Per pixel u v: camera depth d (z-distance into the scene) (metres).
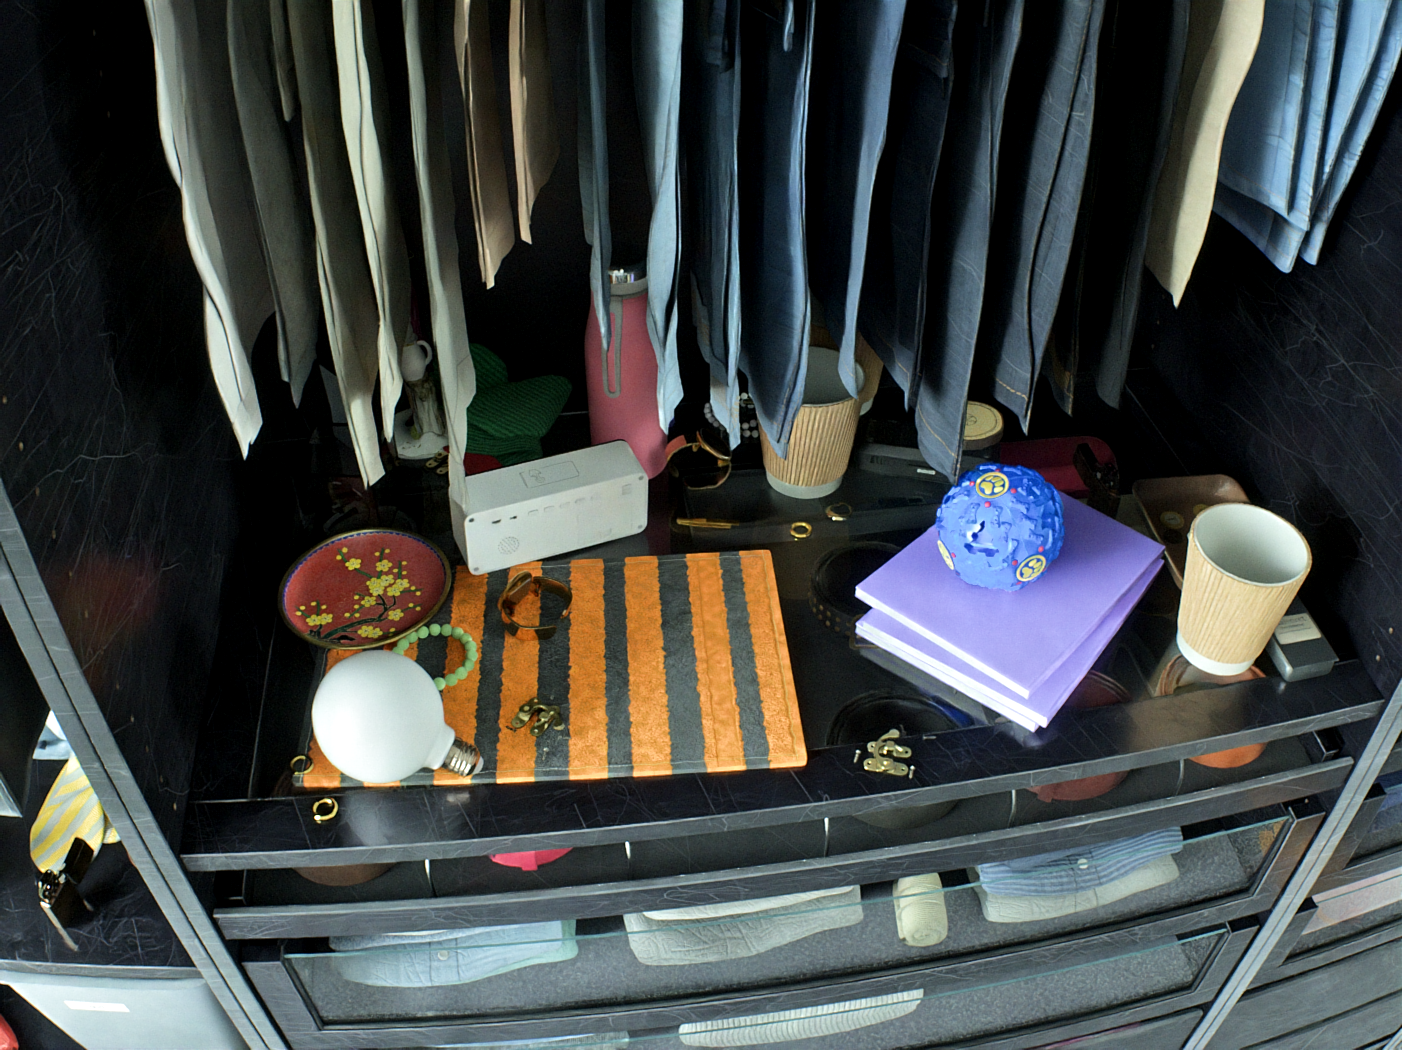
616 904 0.887
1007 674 0.902
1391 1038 1.500
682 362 1.271
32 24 0.617
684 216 1.170
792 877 0.895
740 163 1.143
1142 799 0.960
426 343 1.096
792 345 0.876
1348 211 0.892
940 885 1.084
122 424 0.788
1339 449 0.951
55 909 0.893
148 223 0.861
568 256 1.179
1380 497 0.894
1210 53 0.759
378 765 0.803
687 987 1.033
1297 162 0.831
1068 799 0.960
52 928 0.907
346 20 0.647
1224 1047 1.314
